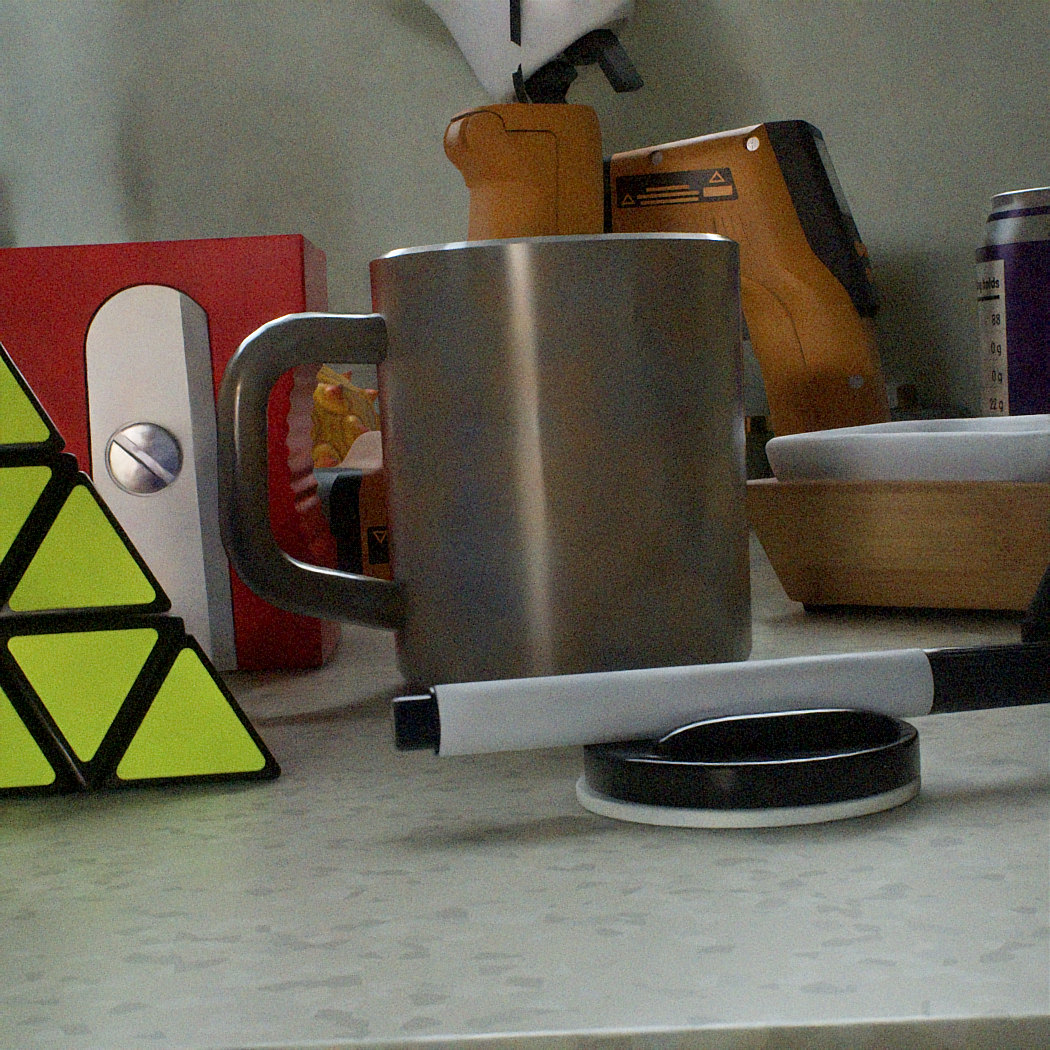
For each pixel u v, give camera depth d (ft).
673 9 3.160
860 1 3.151
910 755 1.028
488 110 2.079
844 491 1.781
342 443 2.556
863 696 1.066
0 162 3.207
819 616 1.829
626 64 2.685
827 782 0.989
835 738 1.034
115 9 3.185
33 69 3.195
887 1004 0.703
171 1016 0.730
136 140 3.198
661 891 0.873
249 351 1.417
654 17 3.162
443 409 1.399
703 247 1.410
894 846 0.934
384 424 1.467
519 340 1.371
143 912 0.882
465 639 1.407
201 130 3.194
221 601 1.644
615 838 0.979
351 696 1.485
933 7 3.148
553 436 1.373
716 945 0.786
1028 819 0.976
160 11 3.183
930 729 1.231
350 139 3.188
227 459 1.417
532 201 2.091
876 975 0.737
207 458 1.631
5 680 1.169
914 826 0.973
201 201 3.202
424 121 3.183
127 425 1.628
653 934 0.806
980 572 1.728
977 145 3.161
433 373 1.402
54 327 1.613
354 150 3.189
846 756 0.995
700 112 3.170
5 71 3.197
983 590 1.734
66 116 3.199
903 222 3.172
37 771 1.154
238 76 3.187
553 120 2.098
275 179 3.196
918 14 3.150
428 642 1.432
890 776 1.011
